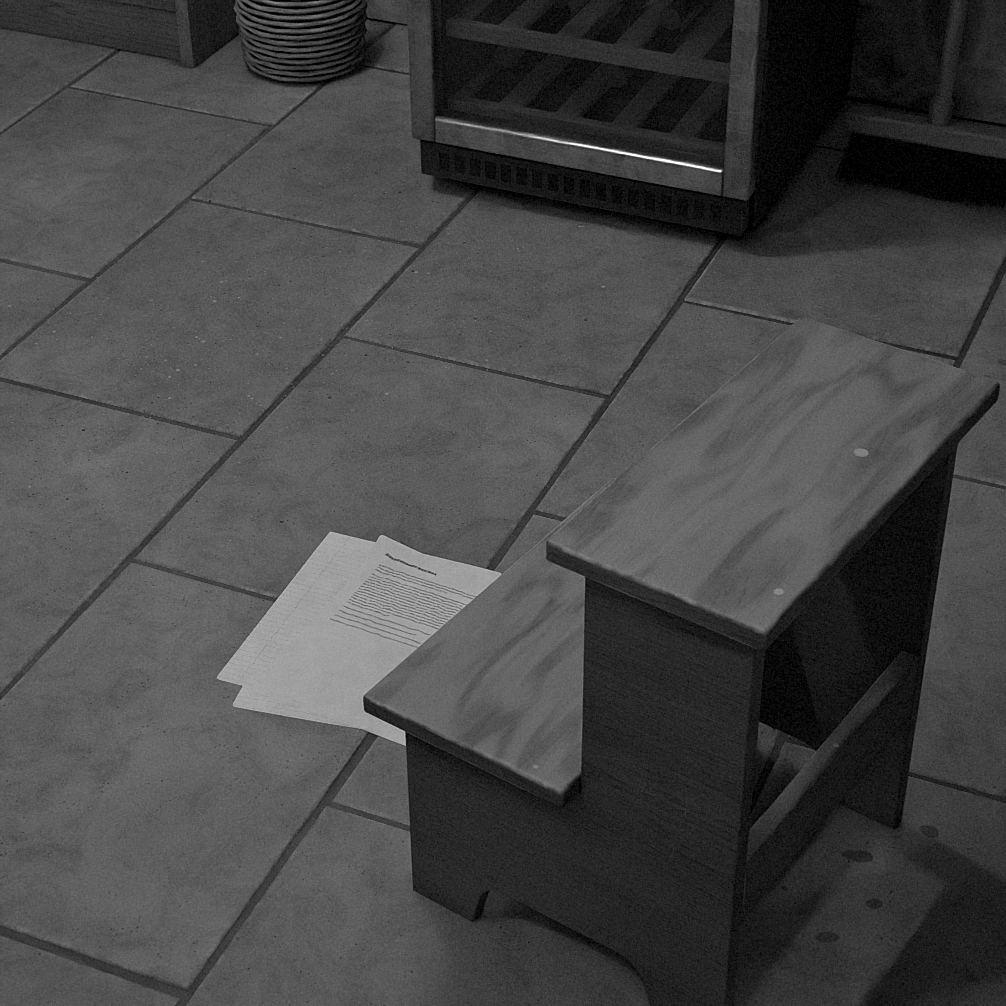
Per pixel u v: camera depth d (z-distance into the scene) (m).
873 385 1.700
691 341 2.711
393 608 2.257
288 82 3.376
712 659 1.524
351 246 2.926
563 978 1.832
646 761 1.627
